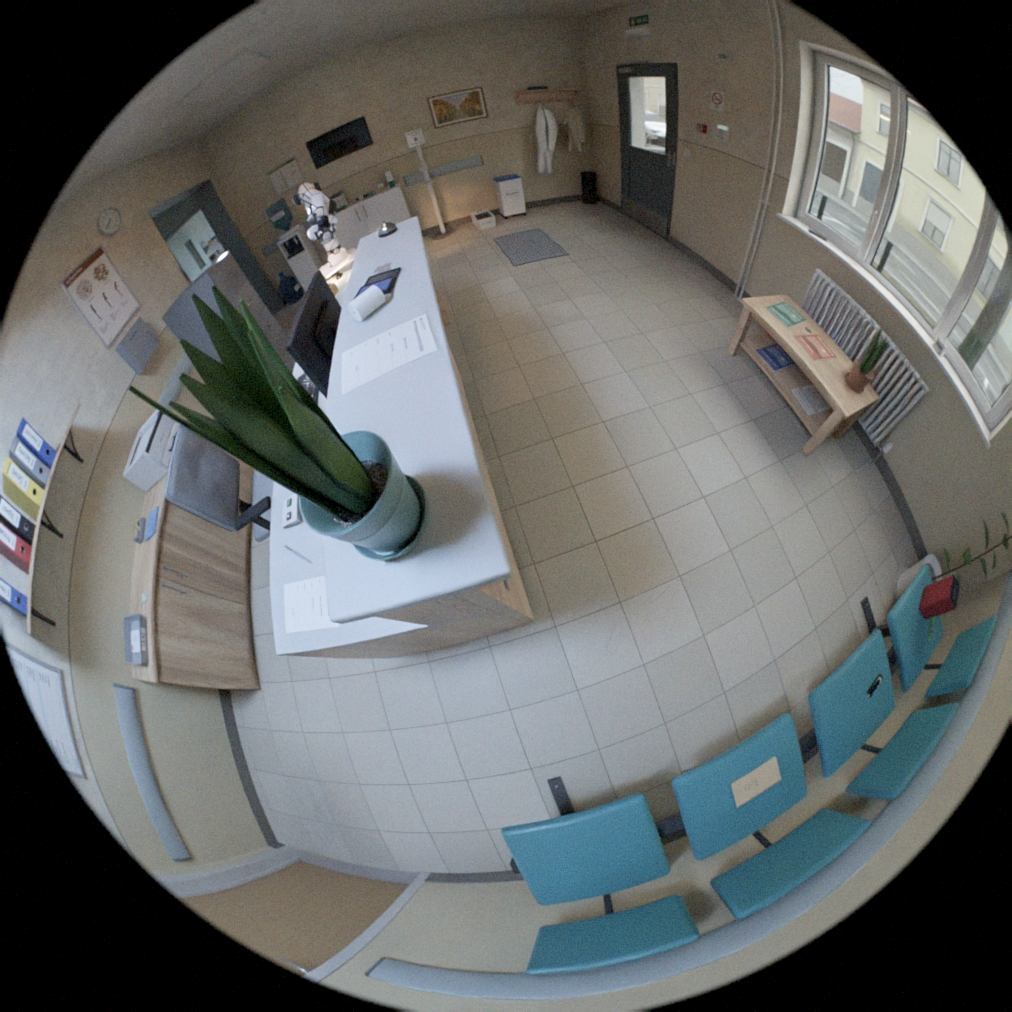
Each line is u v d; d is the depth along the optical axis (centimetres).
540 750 109.2
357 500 32.9
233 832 49.9
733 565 133.5
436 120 216.4
